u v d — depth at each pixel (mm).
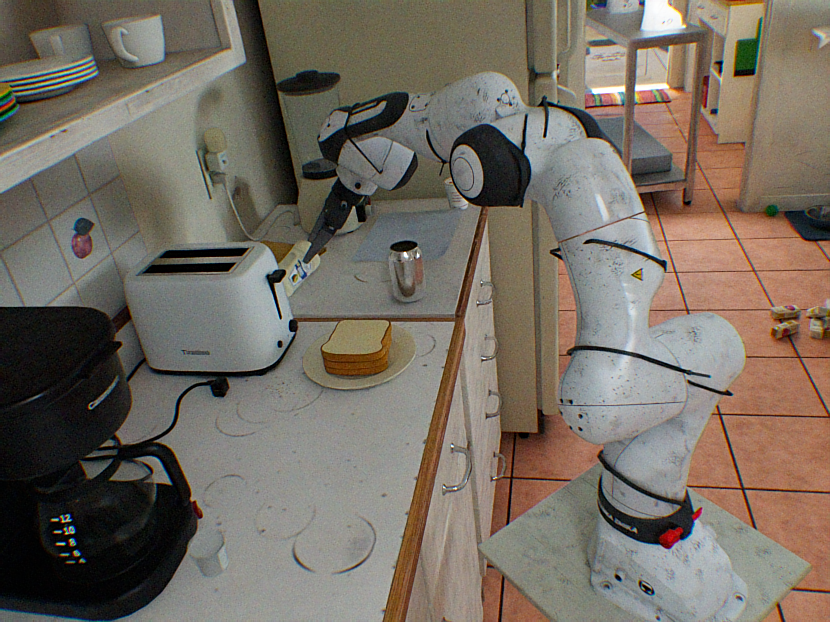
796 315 2665
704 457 2089
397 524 835
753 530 997
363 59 1697
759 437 2133
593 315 779
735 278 2990
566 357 2633
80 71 857
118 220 1213
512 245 1891
